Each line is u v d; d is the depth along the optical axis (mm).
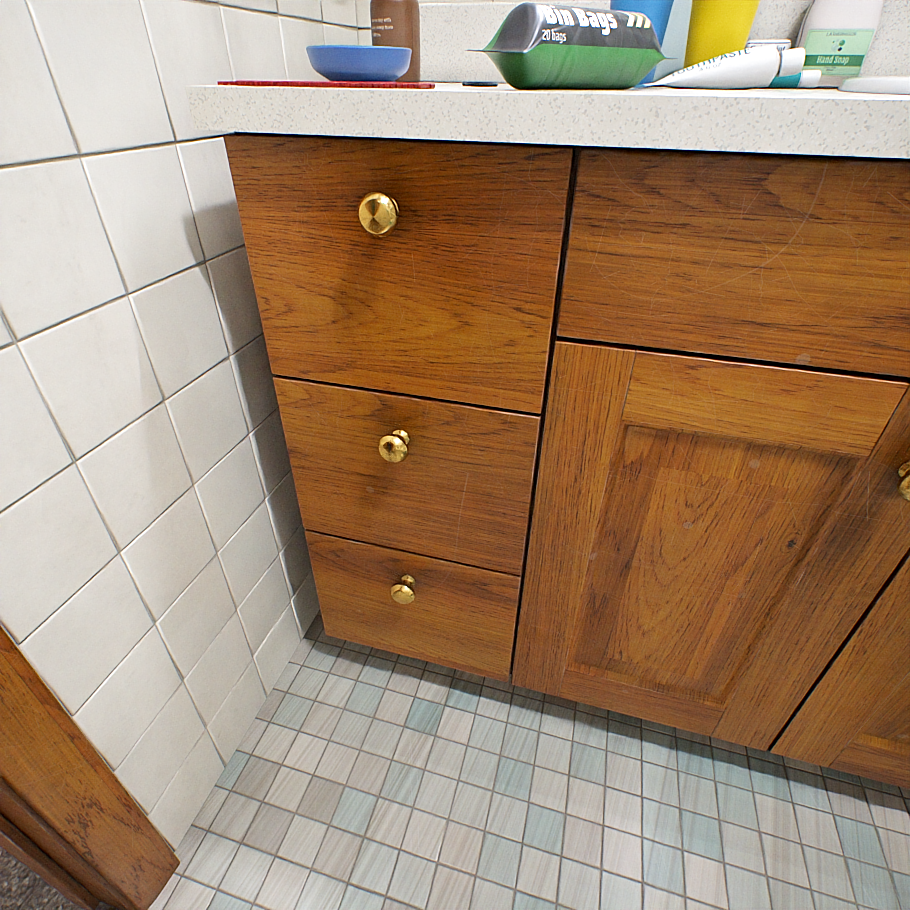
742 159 366
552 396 506
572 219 417
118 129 447
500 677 785
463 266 460
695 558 568
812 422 453
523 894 661
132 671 565
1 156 366
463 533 640
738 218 386
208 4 517
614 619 654
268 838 707
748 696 662
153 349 521
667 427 493
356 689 879
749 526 528
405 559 696
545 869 682
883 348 407
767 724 682
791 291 403
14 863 681
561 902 656
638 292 433
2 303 382
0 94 359
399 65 495
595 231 417
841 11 597
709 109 340
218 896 656
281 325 546
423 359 522
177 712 649
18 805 465
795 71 511
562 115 363
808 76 589
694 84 525
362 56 473
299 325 540
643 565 593
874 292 388
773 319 417
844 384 429
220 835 710
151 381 525
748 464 495
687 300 426
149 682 593
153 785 629
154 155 486
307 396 588
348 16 761
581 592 642
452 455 579
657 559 583
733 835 715
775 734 688
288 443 637
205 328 586
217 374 618
